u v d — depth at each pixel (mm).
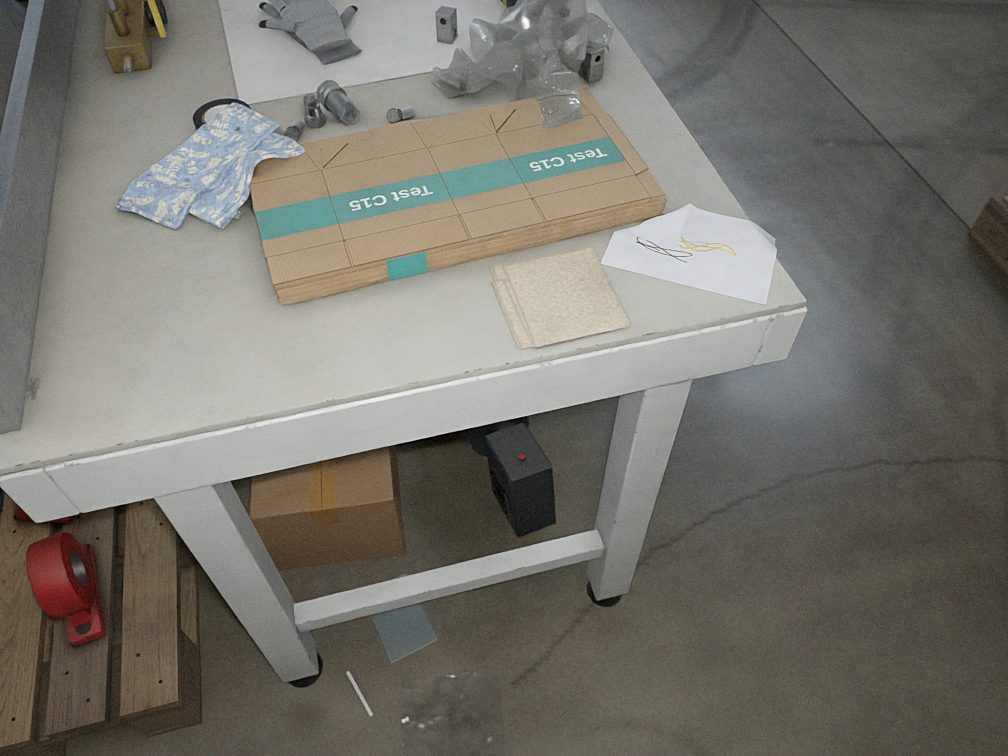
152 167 1102
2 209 929
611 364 959
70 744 1496
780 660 1591
